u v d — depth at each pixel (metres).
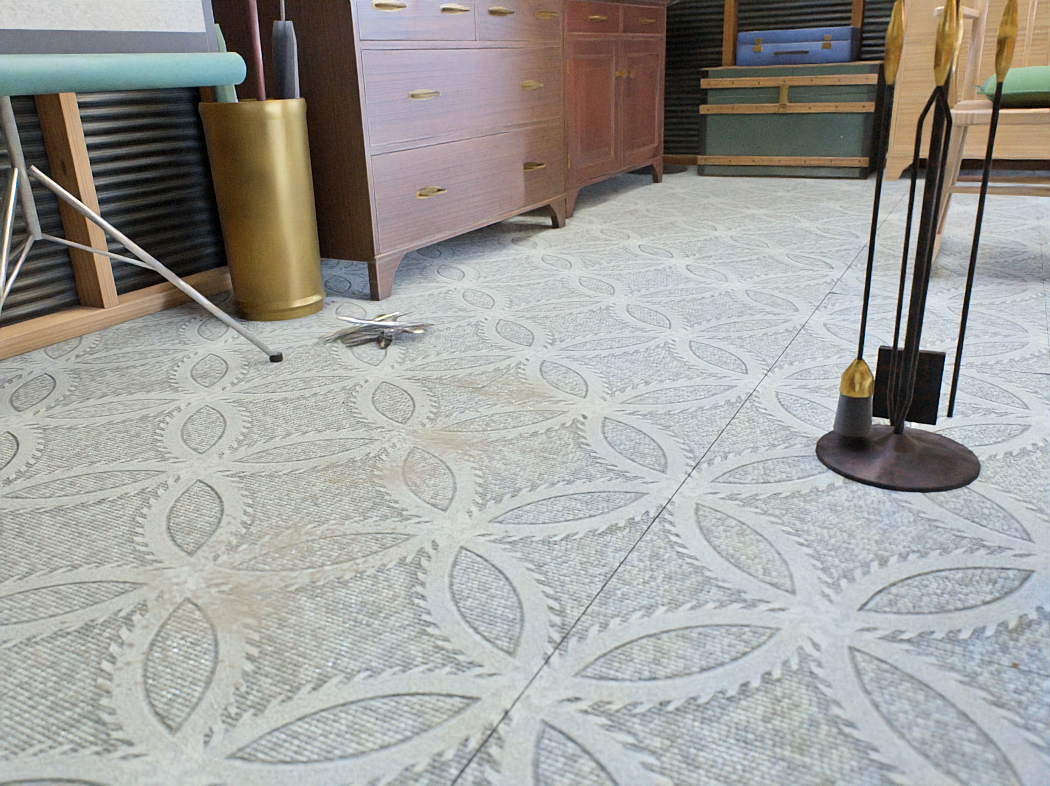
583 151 3.338
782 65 3.982
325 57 2.075
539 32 2.788
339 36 2.037
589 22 3.229
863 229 2.878
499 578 1.014
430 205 2.381
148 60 1.627
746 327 1.903
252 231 2.020
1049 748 0.741
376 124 2.131
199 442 1.423
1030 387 1.510
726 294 2.171
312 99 2.133
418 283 2.408
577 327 1.953
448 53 2.360
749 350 1.756
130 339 1.999
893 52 1.097
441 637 0.913
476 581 1.010
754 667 0.850
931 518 1.105
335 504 1.202
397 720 0.800
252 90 2.212
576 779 0.727
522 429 1.422
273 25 1.965
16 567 1.080
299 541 1.111
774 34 3.961
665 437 1.371
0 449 1.428
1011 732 0.759
